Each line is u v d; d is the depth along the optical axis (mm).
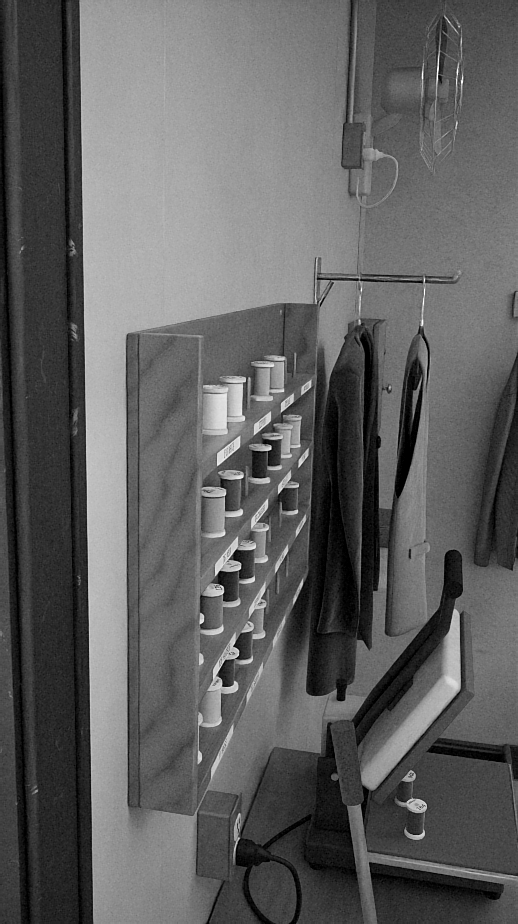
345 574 1785
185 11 896
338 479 1664
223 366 1108
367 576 2090
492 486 2782
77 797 730
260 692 1600
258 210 1293
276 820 1535
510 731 3075
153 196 842
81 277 648
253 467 1220
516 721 3063
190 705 861
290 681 1956
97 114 699
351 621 1807
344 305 2437
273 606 1389
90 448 736
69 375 653
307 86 1617
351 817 886
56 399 633
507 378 2829
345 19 2042
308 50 1600
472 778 1514
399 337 2875
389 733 1307
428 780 1505
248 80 1176
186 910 1176
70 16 600
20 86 549
